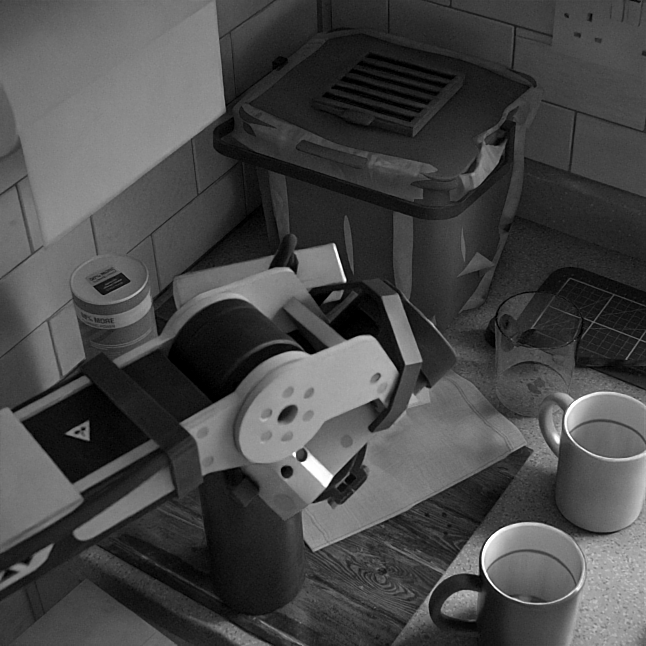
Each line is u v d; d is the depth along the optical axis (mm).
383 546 1076
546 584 1007
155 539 1089
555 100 1324
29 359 1186
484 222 1255
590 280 1326
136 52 965
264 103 1215
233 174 1369
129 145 999
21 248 1120
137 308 1068
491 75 1241
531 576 1008
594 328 1270
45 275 1161
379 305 632
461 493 1117
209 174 1330
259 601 1016
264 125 1187
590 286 1319
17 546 507
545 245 1376
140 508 558
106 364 586
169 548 1081
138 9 950
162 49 990
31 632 1011
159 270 1315
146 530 1097
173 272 1338
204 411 565
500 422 1172
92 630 1011
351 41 1299
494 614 942
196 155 1297
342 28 1319
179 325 603
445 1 1330
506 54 1326
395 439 1158
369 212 1195
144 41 966
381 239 1210
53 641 1004
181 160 1278
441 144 1154
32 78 881
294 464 628
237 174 1375
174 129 1042
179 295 673
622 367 1227
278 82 1243
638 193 1332
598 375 1224
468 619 1020
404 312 637
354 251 1242
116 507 547
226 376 579
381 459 1145
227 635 1016
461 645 1002
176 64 1012
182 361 598
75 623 1016
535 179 1372
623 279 1329
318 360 581
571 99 1312
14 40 877
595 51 1250
